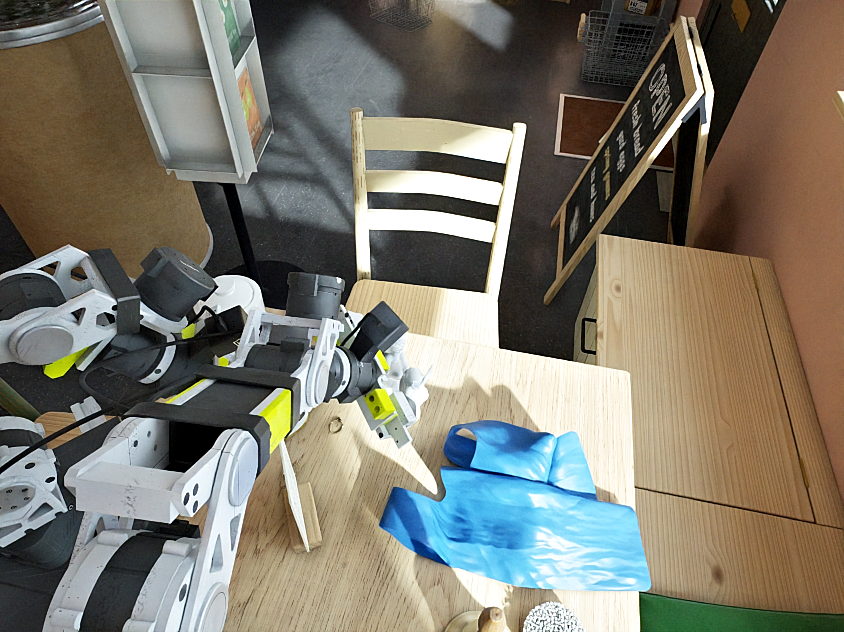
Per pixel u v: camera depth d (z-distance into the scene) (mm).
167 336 593
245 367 494
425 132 1199
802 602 954
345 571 691
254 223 2251
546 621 645
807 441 1156
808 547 1015
